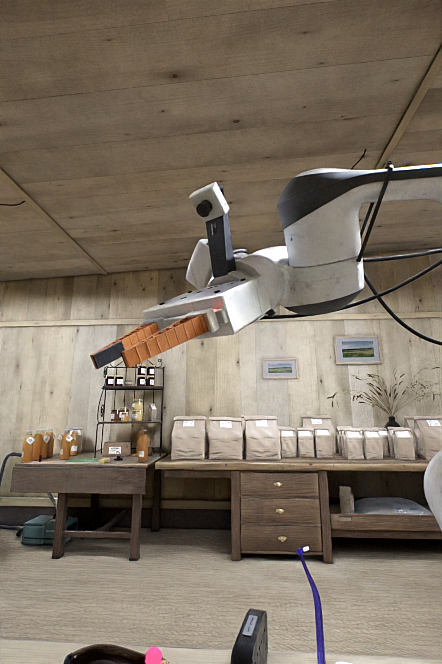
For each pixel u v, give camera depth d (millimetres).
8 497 3683
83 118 2016
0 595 2247
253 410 3728
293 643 1776
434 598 2192
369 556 2819
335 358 3777
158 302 4083
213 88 1870
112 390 3889
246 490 2851
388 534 2758
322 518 2762
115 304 4116
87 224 3126
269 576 2489
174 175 2540
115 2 1459
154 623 1946
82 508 3604
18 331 4131
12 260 3749
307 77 1835
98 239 3400
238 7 1500
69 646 615
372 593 2254
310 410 3685
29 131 2087
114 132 2127
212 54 1692
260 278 371
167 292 4103
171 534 3333
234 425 3209
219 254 407
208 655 591
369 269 3985
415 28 1622
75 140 2173
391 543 3090
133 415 3573
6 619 1989
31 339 4096
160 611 2062
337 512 3041
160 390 3849
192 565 2669
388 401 3469
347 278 418
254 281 360
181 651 601
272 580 2430
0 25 1521
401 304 3867
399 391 3663
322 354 3807
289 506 2801
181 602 2157
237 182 2655
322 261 412
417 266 3951
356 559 2764
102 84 1816
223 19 1543
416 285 3902
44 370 3999
